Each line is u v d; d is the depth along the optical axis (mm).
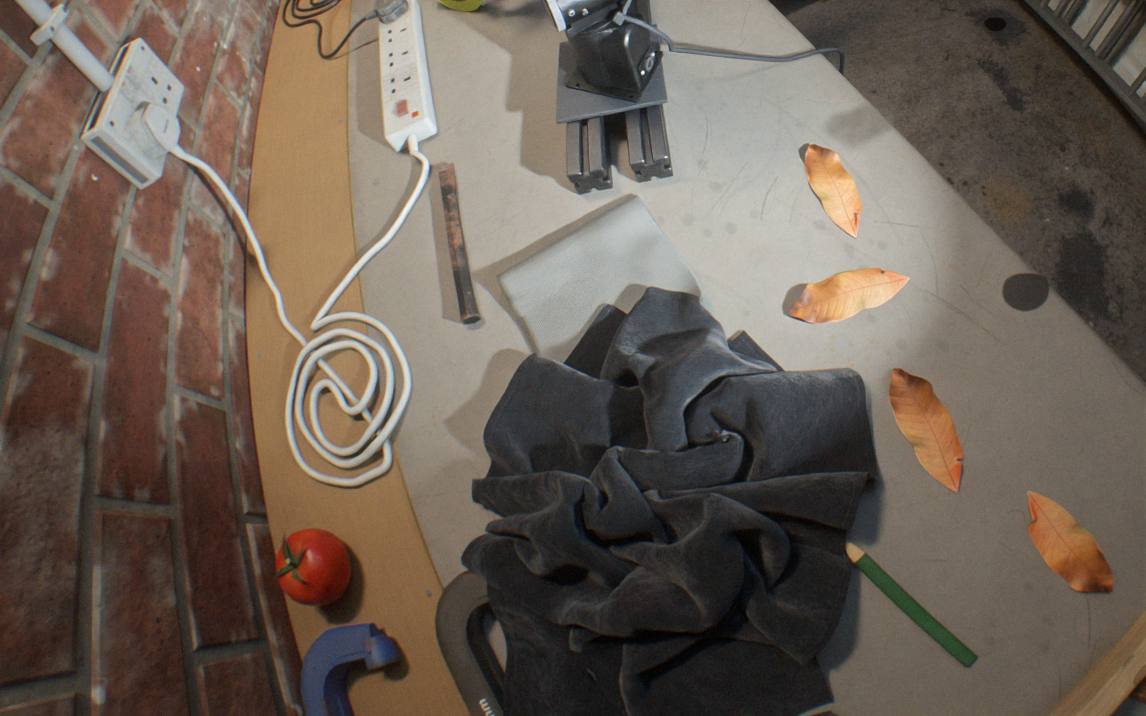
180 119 381
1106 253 1435
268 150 518
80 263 185
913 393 396
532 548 264
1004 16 2190
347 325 389
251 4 630
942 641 250
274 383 327
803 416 356
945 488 342
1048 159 1683
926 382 401
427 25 699
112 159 251
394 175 518
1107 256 1427
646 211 504
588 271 459
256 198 466
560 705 187
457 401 362
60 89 212
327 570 207
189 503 177
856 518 327
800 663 234
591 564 249
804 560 290
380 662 177
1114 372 403
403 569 248
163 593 114
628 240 480
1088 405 384
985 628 258
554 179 536
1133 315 1290
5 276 119
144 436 174
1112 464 344
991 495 336
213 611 136
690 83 641
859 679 234
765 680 222
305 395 329
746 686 217
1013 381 404
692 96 627
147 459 165
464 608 229
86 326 168
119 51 298
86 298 179
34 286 139
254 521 226
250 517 225
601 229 481
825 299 456
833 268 484
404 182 513
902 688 228
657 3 744
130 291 227
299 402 319
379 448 316
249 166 494
